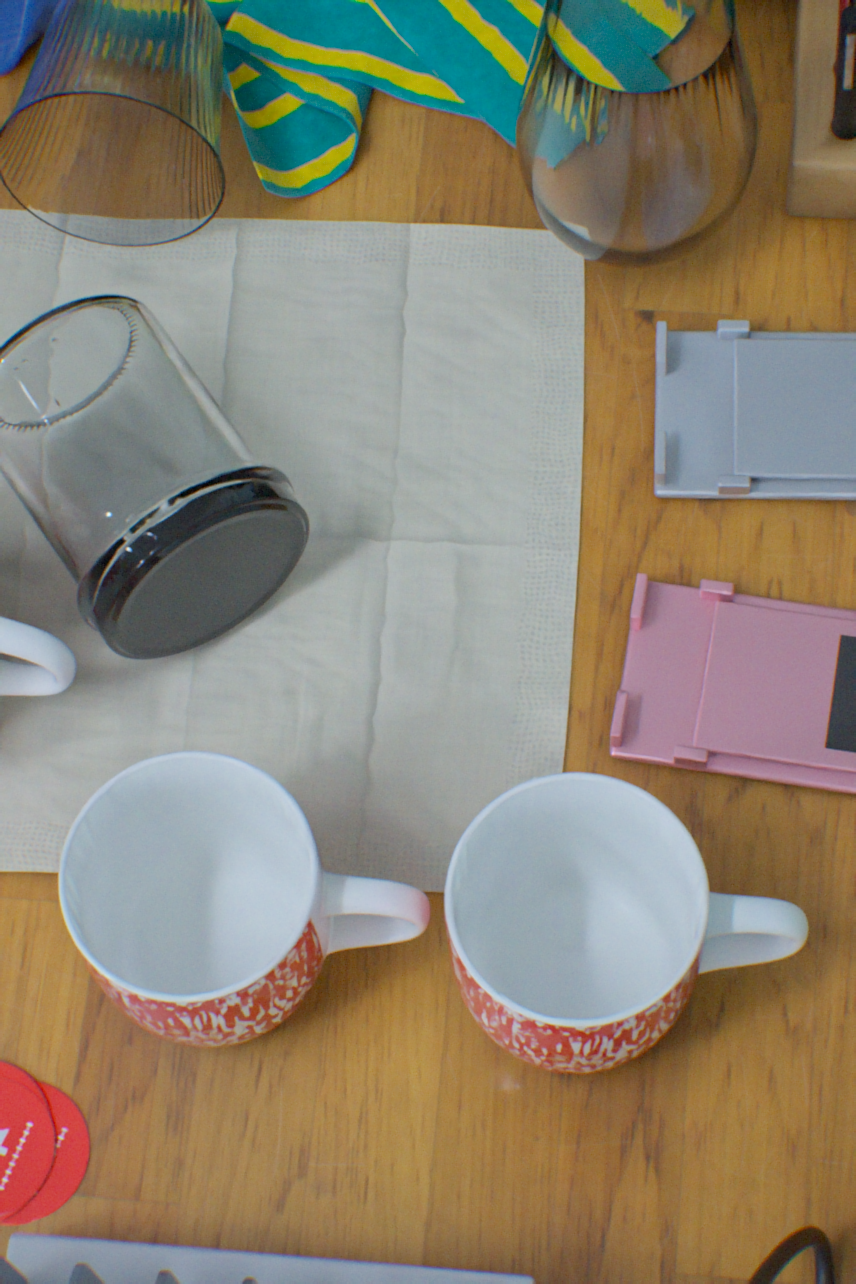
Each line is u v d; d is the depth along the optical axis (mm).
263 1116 982
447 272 1109
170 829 994
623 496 1068
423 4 1148
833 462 1057
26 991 1005
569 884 1001
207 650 1052
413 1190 969
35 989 1005
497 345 1096
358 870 1015
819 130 1083
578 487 1070
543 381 1089
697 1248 956
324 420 1087
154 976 998
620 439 1078
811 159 1078
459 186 1126
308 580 1060
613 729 1012
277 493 998
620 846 977
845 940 995
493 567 1058
